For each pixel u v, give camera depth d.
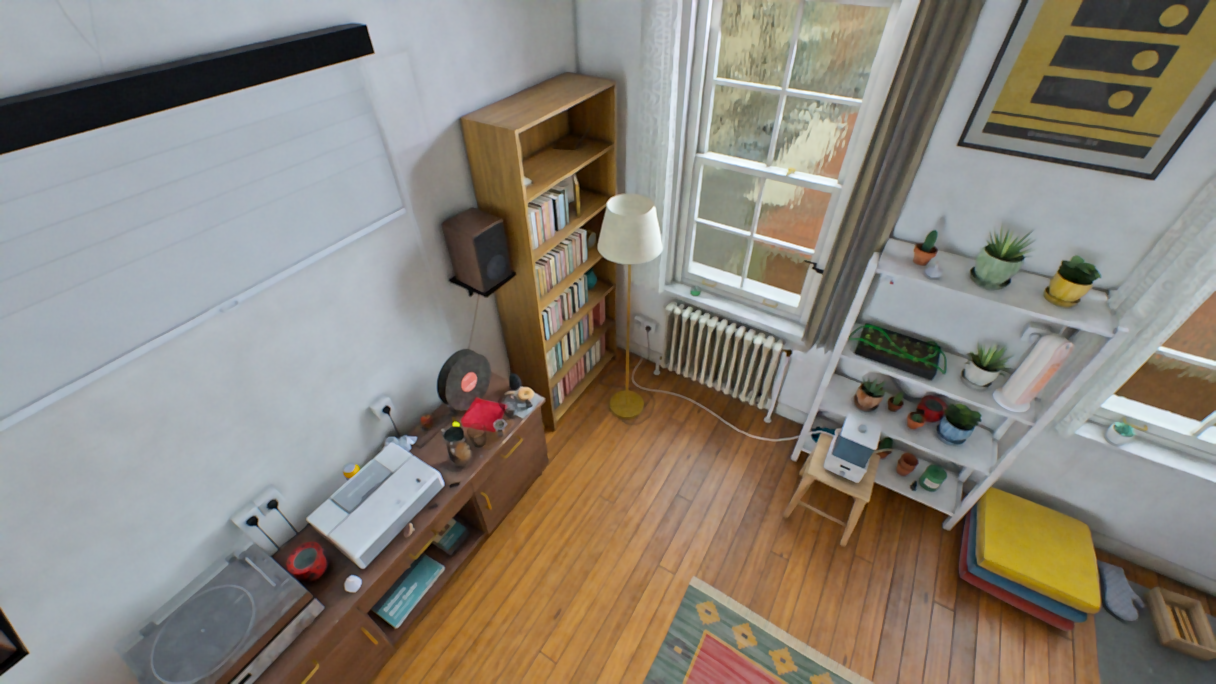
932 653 2.378
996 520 2.570
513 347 3.034
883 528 2.839
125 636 1.726
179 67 1.280
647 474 3.113
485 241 2.247
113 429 1.487
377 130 1.859
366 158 1.859
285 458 2.026
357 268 2.006
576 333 3.276
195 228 1.474
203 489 1.782
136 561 1.672
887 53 2.043
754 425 3.385
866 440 2.401
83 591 1.568
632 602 2.561
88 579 1.568
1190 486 2.315
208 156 1.443
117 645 1.714
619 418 3.445
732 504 2.957
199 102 1.385
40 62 1.126
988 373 2.279
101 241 1.307
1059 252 2.068
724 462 3.172
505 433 2.477
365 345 2.172
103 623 1.651
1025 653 2.374
